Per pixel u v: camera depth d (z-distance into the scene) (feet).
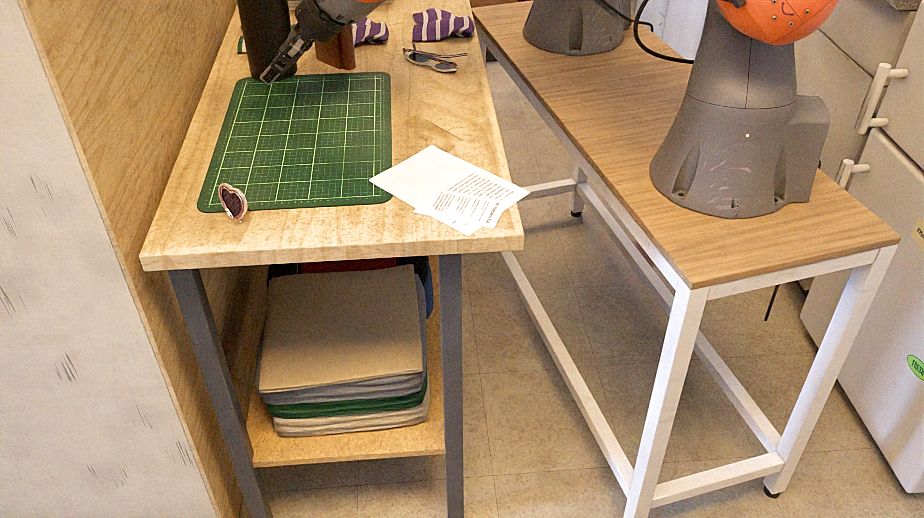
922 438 5.112
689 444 5.824
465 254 7.619
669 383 4.164
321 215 3.738
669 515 5.360
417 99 4.656
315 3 3.903
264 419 5.022
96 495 4.633
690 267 3.777
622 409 6.090
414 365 4.534
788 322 6.837
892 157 5.257
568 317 6.909
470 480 5.593
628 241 7.043
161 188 4.082
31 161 3.149
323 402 4.705
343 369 4.554
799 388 6.244
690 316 3.849
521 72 5.467
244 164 4.086
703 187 4.064
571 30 5.620
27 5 2.749
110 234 3.414
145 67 3.943
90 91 3.245
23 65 2.887
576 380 5.744
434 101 4.634
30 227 3.356
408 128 4.385
